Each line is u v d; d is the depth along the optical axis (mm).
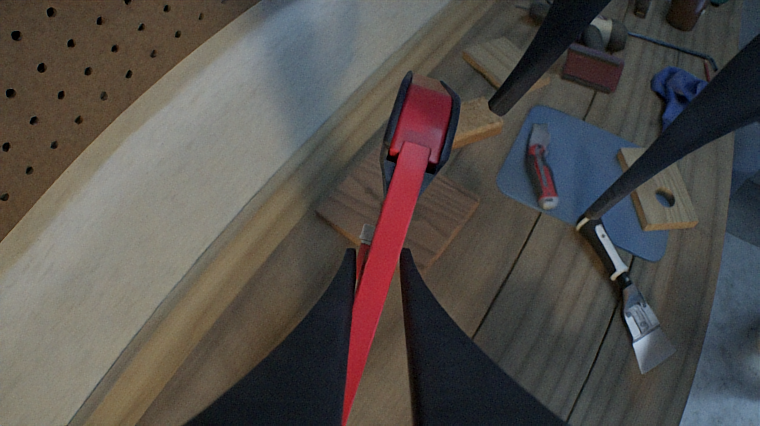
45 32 210
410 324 114
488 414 79
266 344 521
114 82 274
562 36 133
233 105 430
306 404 83
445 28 728
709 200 576
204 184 446
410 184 132
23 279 288
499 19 843
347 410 134
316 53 503
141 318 442
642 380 451
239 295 558
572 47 673
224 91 409
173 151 388
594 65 684
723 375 518
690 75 640
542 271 543
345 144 625
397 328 521
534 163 604
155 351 454
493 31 820
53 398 358
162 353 467
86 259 345
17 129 221
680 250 537
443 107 138
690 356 456
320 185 618
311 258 580
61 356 352
